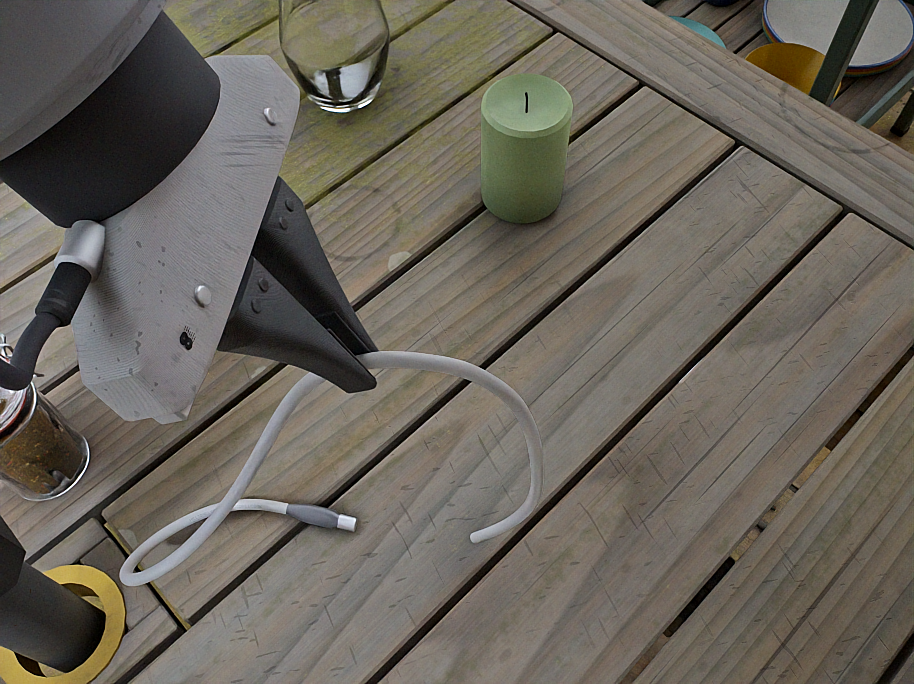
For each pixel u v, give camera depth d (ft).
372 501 1.632
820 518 1.592
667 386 1.782
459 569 1.558
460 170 2.078
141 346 0.691
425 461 1.673
